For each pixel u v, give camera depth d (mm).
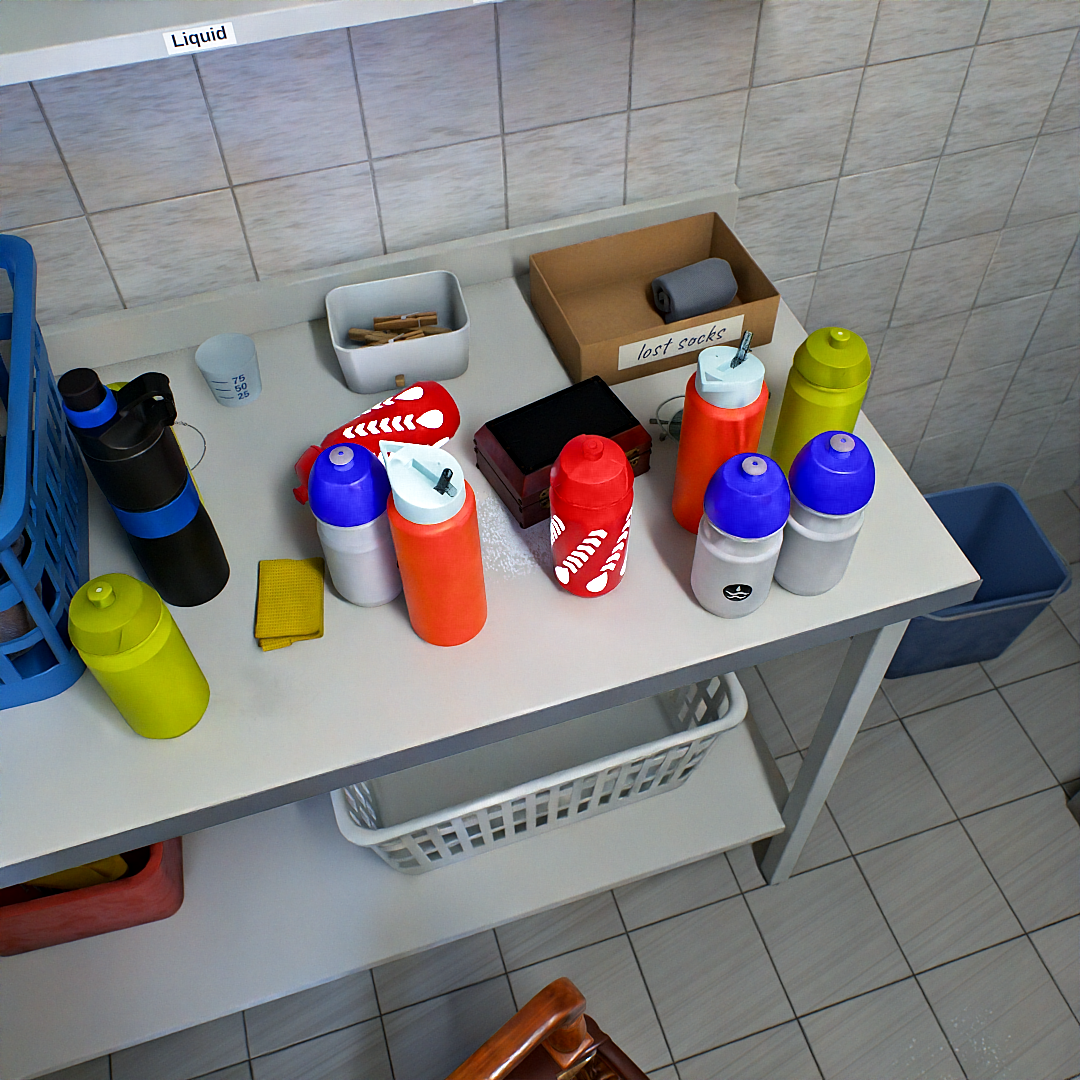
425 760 931
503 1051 964
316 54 1049
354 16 790
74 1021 1406
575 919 1699
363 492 871
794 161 1341
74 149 1045
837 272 1520
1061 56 1345
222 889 1514
